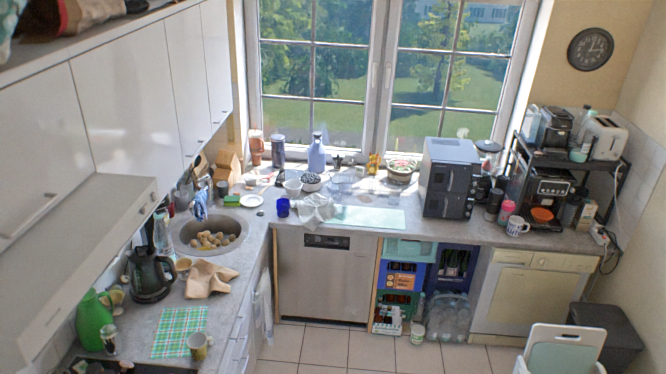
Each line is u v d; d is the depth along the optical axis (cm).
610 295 257.7
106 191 121.9
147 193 124.9
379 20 272.1
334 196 285.7
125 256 217.2
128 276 209.5
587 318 233.4
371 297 286.8
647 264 227.1
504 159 303.8
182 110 191.2
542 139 251.3
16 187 99.9
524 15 264.9
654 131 230.4
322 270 275.2
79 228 107.0
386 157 318.4
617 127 245.5
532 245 251.3
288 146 322.7
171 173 184.9
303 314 295.6
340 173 309.5
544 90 266.7
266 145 323.3
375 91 294.5
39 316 84.0
